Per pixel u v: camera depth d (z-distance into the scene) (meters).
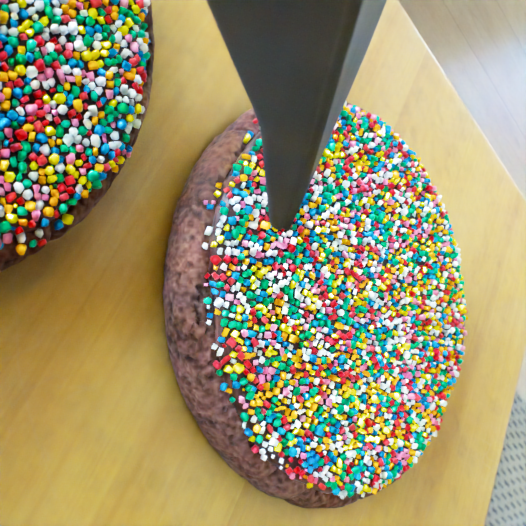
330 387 0.132
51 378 0.106
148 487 0.116
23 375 0.103
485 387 0.195
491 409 0.196
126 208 0.119
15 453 0.101
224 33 0.060
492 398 0.197
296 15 0.053
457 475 0.181
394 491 0.162
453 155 0.197
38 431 0.104
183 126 0.129
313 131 0.069
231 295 0.117
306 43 0.056
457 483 0.180
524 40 2.023
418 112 0.186
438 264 0.163
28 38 0.097
